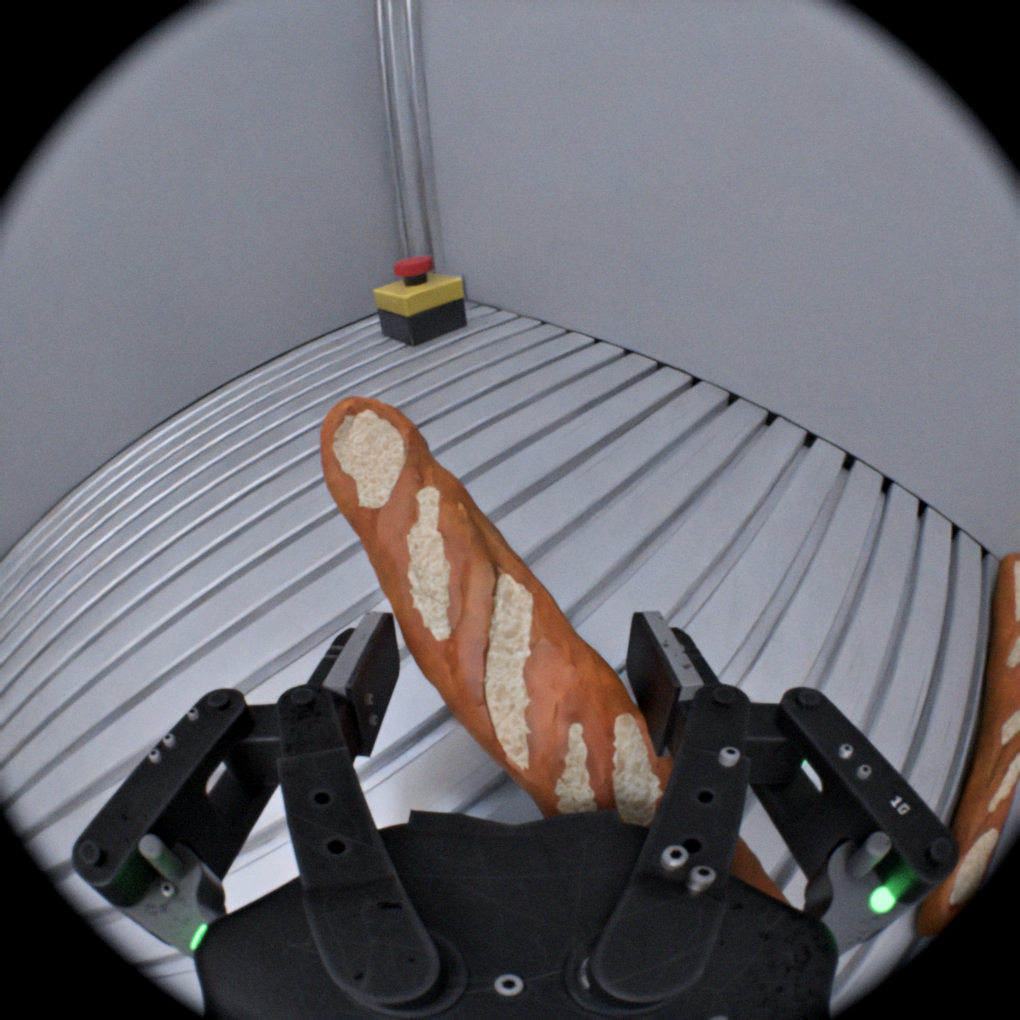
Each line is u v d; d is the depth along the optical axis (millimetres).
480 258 439
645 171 248
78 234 179
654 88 191
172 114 176
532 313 431
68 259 185
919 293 151
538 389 321
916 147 90
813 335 230
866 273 175
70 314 219
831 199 163
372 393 339
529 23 195
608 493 238
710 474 244
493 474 252
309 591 198
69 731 118
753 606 176
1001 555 157
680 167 226
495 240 406
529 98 261
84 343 249
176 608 189
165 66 120
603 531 216
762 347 267
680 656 91
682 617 190
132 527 242
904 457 212
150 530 243
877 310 182
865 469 237
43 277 168
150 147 185
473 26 223
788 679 147
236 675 162
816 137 140
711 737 64
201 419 352
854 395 226
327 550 217
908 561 178
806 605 171
